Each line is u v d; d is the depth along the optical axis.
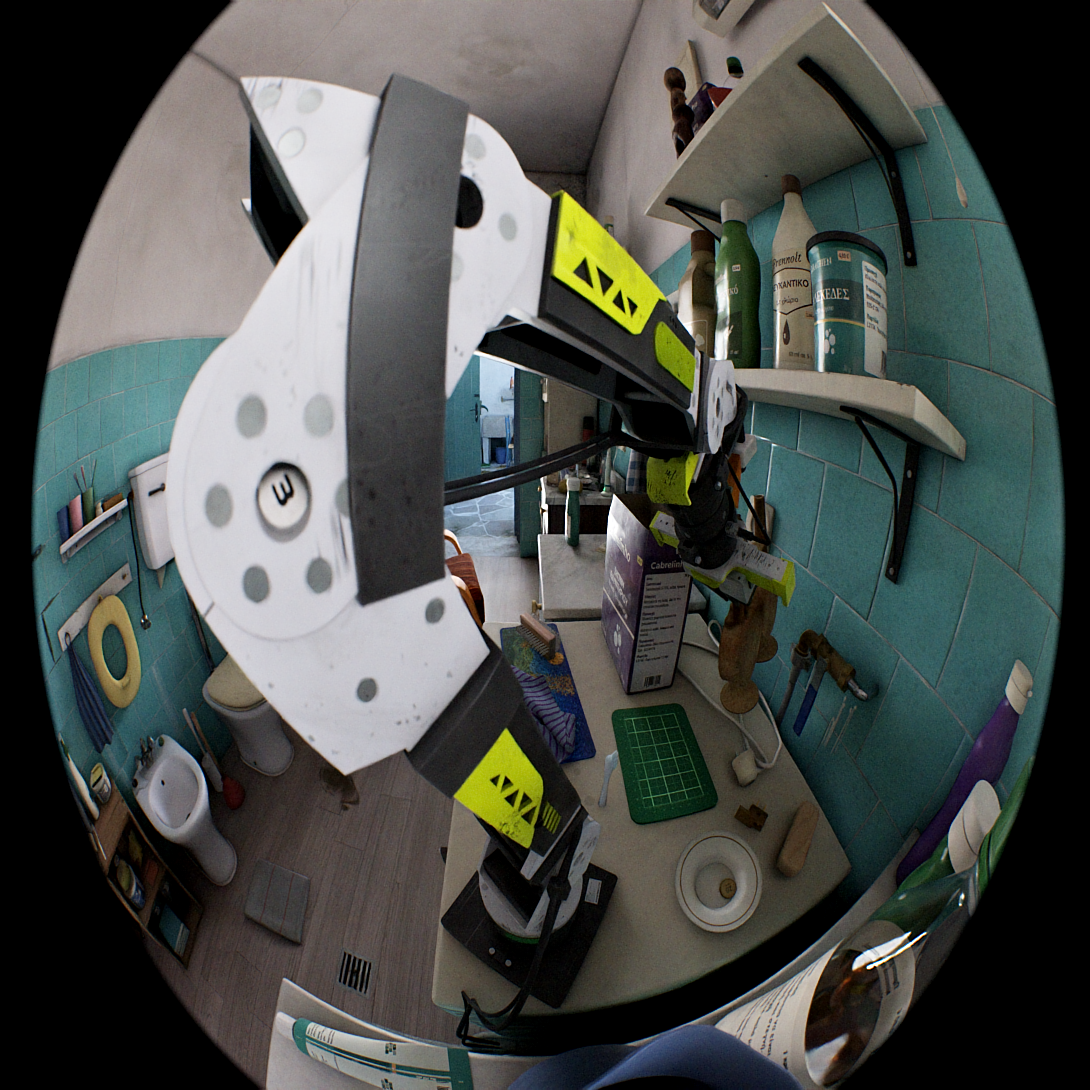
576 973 0.185
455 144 0.050
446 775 0.085
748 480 0.629
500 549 3.343
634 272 0.107
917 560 0.215
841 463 0.361
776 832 0.282
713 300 0.573
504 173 0.062
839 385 0.191
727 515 0.278
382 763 1.251
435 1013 0.457
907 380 0.210
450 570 1.982
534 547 3.185
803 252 0.277
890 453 0.259
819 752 0.362
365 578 0.060
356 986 0.477
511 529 3.820
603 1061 0.054
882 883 0.108
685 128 0.411
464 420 4.975
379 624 0.070
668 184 0.467
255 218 0.052
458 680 0.092
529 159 2.064
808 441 0.436
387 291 0.051
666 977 0.176
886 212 0.161
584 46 0.917
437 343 0.061
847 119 0.118
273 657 0.051
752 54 0.260
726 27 0.249
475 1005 0.140
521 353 0.151
